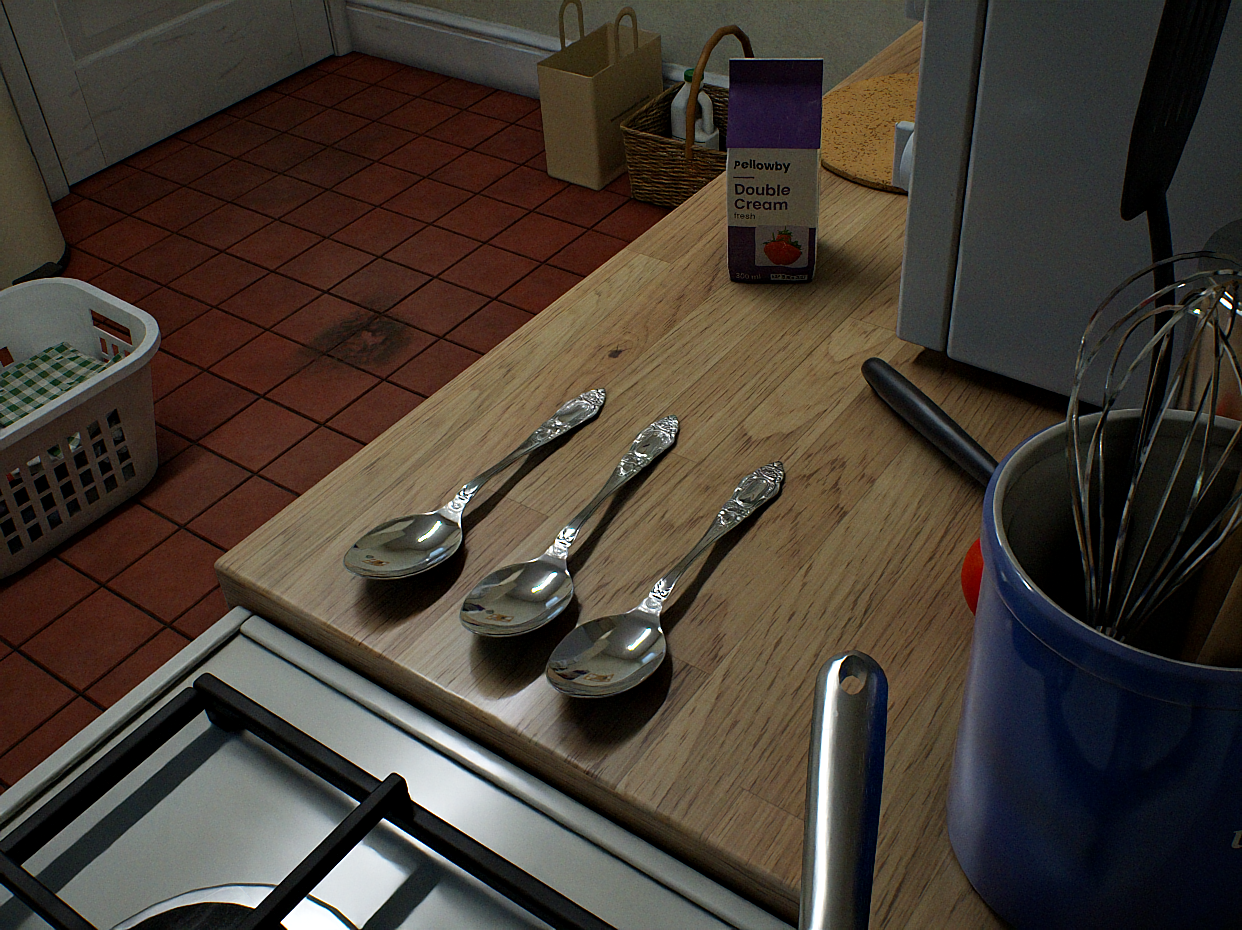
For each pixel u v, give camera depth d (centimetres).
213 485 214.5
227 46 319.6
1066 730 40.8
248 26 322.6
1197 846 41.7
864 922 39.4
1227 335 33.1
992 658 43.2
